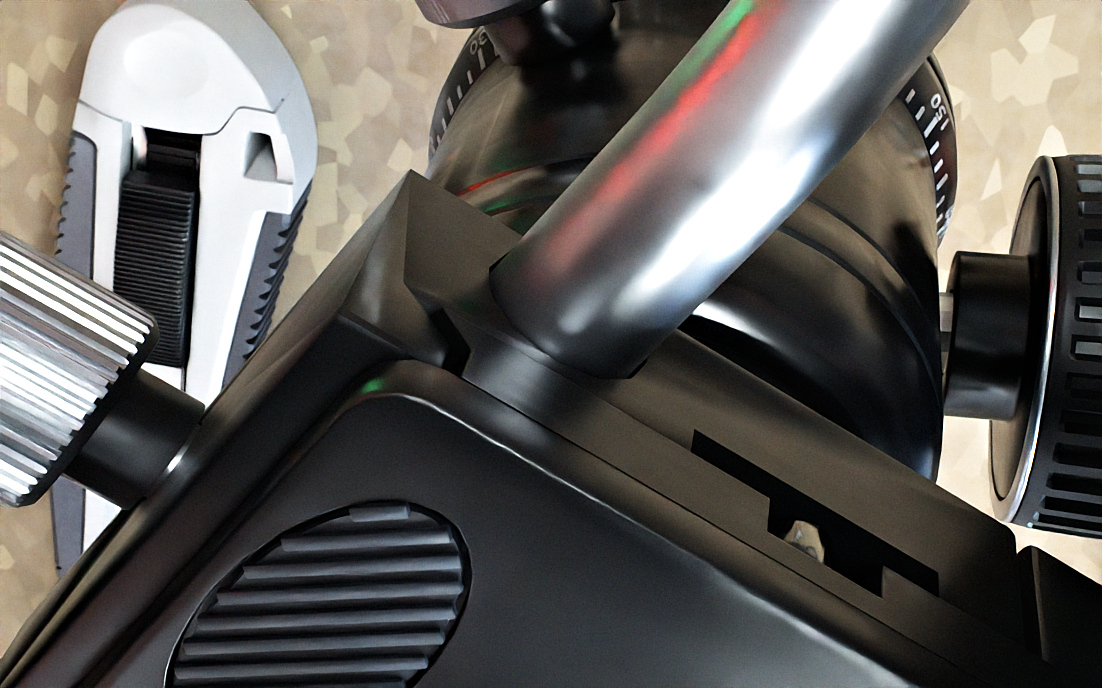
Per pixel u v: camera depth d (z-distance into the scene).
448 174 0.130
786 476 0.092
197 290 0.247
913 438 0.116
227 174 0.237
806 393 0.112
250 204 0.239
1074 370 0.123
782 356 0.111
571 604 0.084
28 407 0.092
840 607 0.085
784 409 0.096
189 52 0.229
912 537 0.094
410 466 0.081
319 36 0.239
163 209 0.239
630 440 0.086
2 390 0.092
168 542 0.090
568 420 0.084
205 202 0.239
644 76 0.132
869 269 0.119
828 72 0.081
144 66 0.231
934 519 0.096
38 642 0.098
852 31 0.080
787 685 0.085
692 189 0.083
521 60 0.139
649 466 0.085
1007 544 0.099
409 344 0.083
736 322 0.111
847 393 0.112
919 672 0.084
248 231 0.241
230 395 0.096
